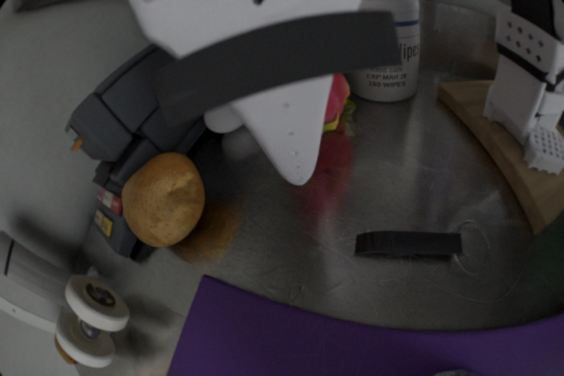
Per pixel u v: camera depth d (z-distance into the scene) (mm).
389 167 138
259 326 94
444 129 140
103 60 210
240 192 169
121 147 147
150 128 173
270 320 94
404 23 109
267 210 151
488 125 107
